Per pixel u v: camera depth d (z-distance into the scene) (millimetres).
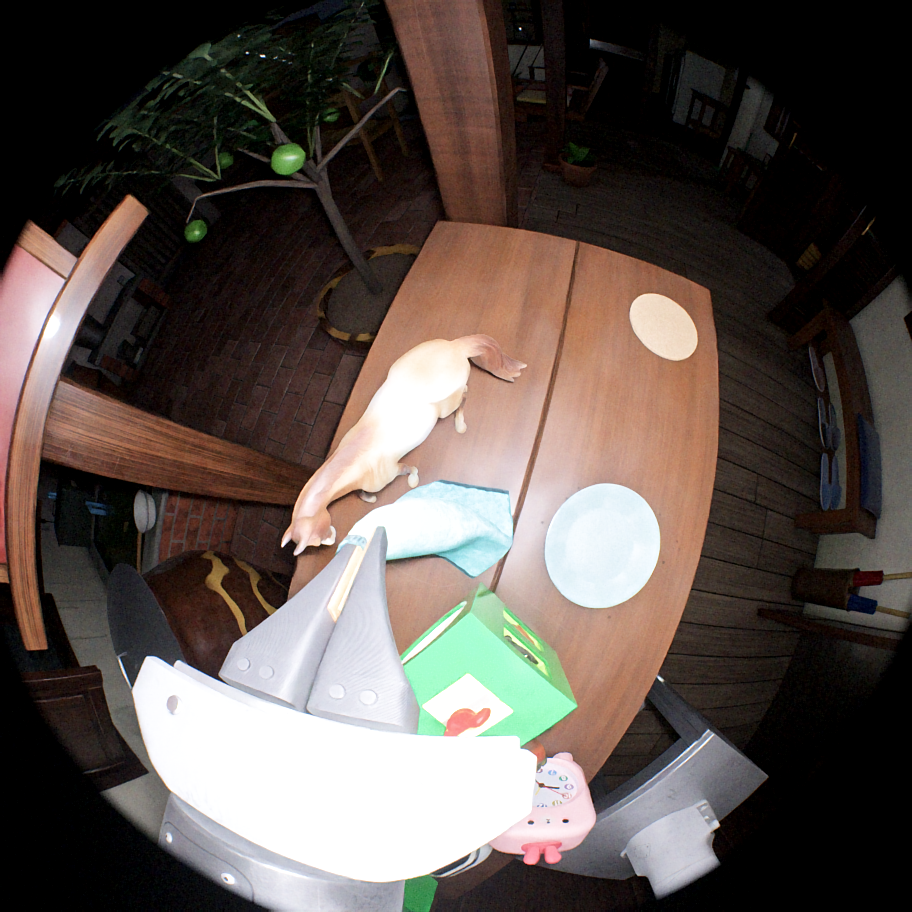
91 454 197
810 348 792
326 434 1251
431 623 292
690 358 301
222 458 441
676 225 1228
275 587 847
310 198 1746
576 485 298
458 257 376
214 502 1093
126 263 1342
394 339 362
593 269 344
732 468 957
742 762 158
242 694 59
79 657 353
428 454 327
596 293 336
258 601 699
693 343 299
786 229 820
